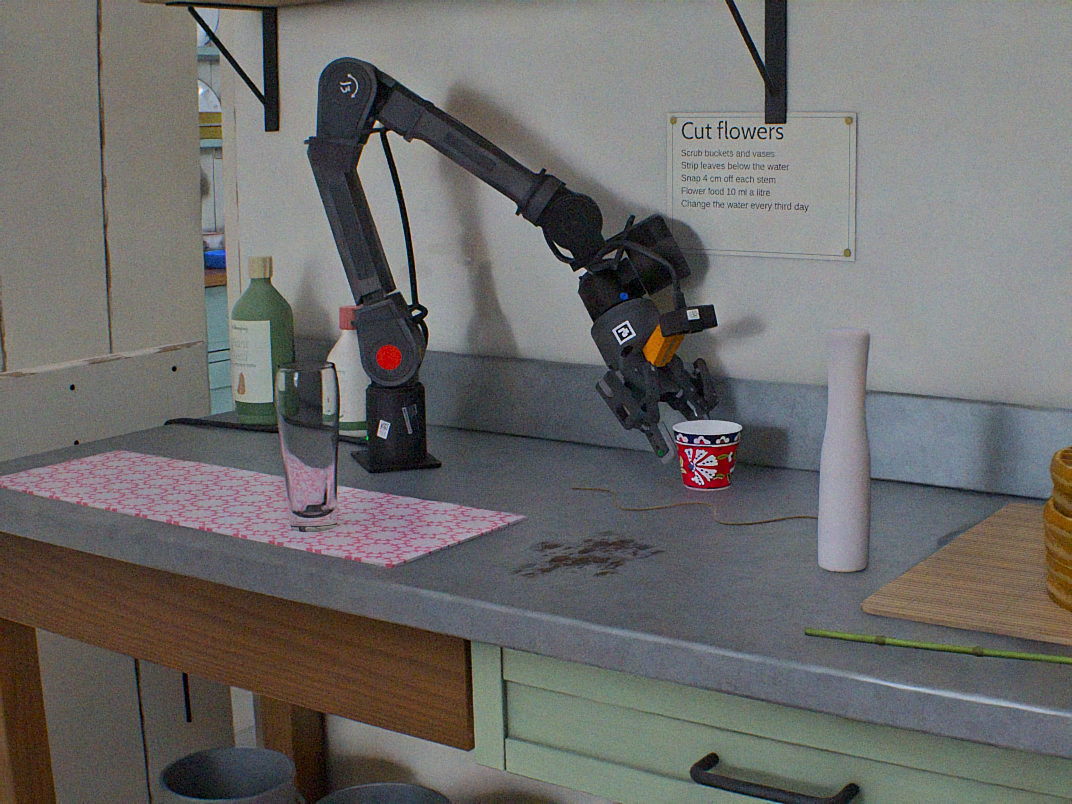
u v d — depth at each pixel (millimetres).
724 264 1650
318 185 1586
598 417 1744
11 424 1765
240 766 1839
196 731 2097
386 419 1622
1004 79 1455
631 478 1591
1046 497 1484
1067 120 1430
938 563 1256
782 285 1618
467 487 1553
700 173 1644
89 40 1825
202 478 1578
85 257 1861
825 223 1578
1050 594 1152
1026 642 1071
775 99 1580
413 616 1215
